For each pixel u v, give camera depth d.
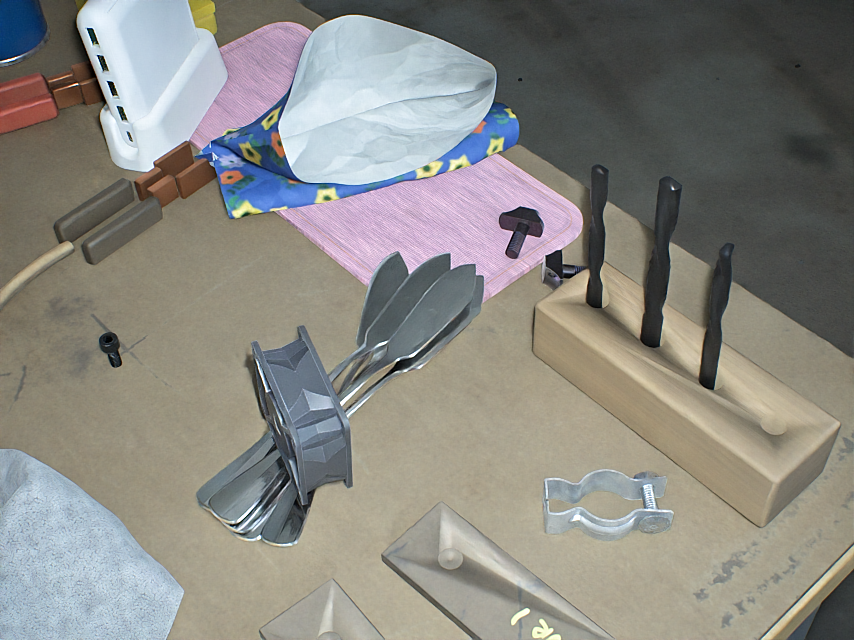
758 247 1.941
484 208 0.675
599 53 2.339
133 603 0.498
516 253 0.640
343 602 0.500
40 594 0.500
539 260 0.646
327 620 0.494
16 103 0.734
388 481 0.550
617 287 0.578
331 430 0.493
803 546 0.520
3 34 0.773
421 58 0.705
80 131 0.741
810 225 1.975
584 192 0.689
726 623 0.495
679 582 0.509
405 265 0.641
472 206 0.677
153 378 0.597
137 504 0.544
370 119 0.708
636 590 0.507
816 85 2.247
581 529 0.528
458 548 0.517
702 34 2.376
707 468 0.531
